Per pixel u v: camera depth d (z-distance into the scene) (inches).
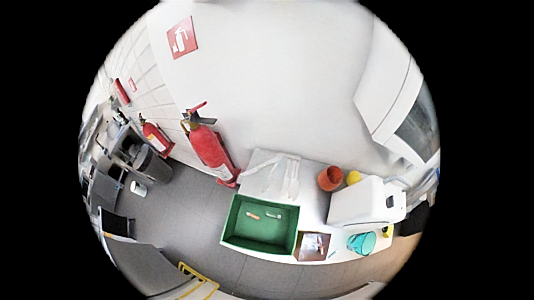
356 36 2.15
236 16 3.49
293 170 15.02
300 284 20.54
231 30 4.69
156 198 41.15
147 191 42.75
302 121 11.06
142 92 11.79
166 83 10.08
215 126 16.26
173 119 17.76
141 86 10.32
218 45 5.98
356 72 4.65
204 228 35.82
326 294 12.94
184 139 24.24
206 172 46.27
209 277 22.79
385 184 4.95
